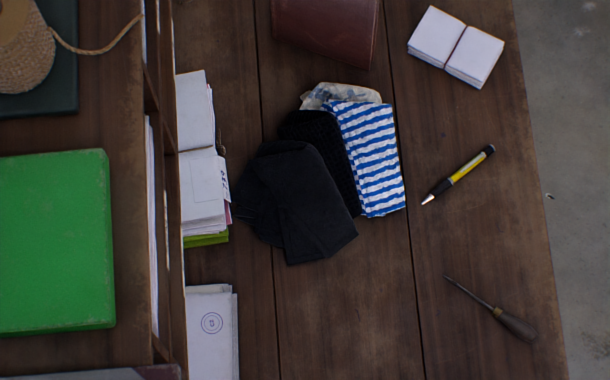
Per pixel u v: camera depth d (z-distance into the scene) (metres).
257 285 1.543
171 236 1.193
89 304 0.869
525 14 2.508
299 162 1.520
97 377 0.879
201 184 1.498
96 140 0.960
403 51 1.651
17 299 0.871
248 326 1.525
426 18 1.638
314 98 1.598
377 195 1.552
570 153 2.401
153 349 0.944
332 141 1.532
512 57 1.645
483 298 1.532
